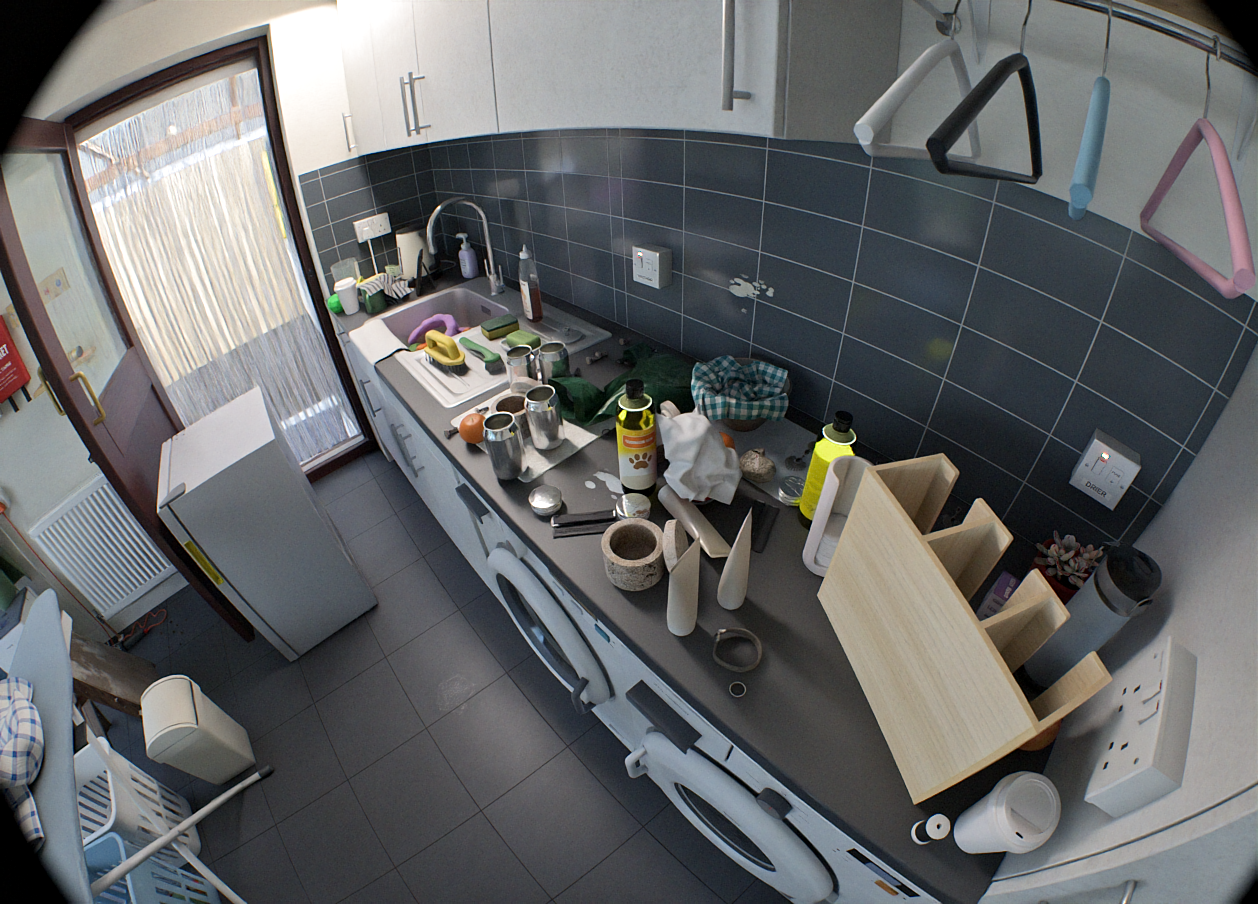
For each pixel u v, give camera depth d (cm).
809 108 45.3
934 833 38.4
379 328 142.0
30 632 49.7
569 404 105.2
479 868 106.2
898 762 48.5
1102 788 24.8
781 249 86.6
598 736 140.1
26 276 48.6
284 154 140.8
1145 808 20.8
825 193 73.6
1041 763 44.9
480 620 171.7
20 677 40.9
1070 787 35.2
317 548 143.0
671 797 97.3
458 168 160.9
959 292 65.3
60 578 113.4
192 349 348.5
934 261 65.9
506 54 64.8
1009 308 60.0
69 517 108.8
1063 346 55.7
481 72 72.1
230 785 109.6
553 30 55.2
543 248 145.6
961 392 73.2
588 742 138.5
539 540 77.4
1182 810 16.3
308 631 151.8
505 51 64.6
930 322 71.8
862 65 47.0
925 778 42.9
